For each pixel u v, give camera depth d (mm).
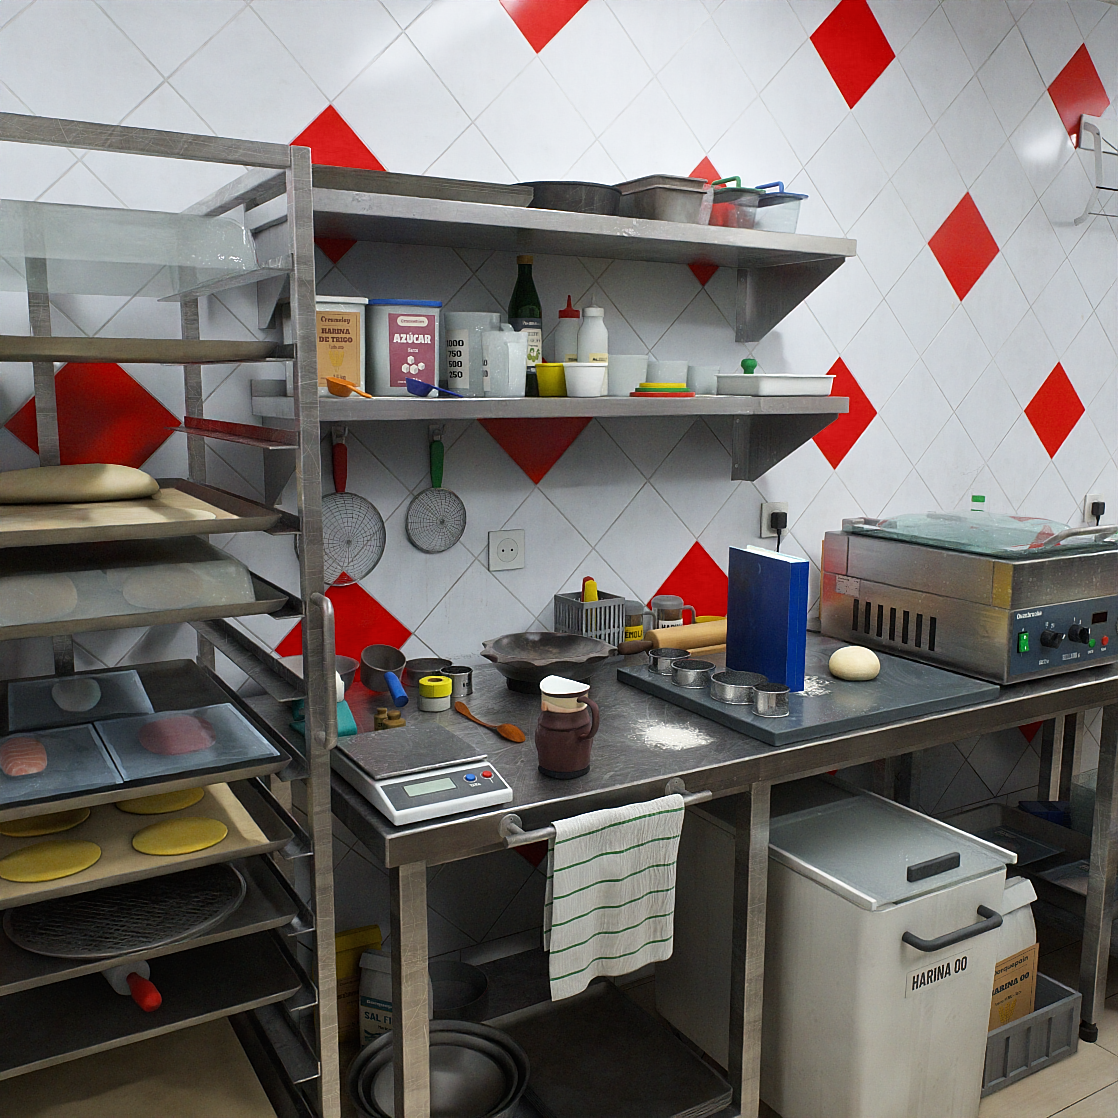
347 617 2135
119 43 1791
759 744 1771
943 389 2900
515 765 1669
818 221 2600
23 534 1203
